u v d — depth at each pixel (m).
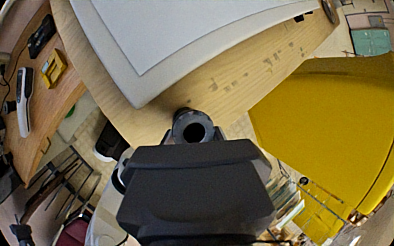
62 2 0.080
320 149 0.549
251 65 0.204
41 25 0.122
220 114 0.210
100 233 0.172
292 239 1.355
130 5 0.087
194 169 0.077
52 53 0.171
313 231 1.144
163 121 0.189
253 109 1.089
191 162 0.079
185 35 0.110
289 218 0.898
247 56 0.198
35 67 0.166
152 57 0.108
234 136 1.254
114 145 0.794
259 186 0.060
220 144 0.095
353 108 0.281
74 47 0.122
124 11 0.087
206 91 0.195
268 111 0.900
